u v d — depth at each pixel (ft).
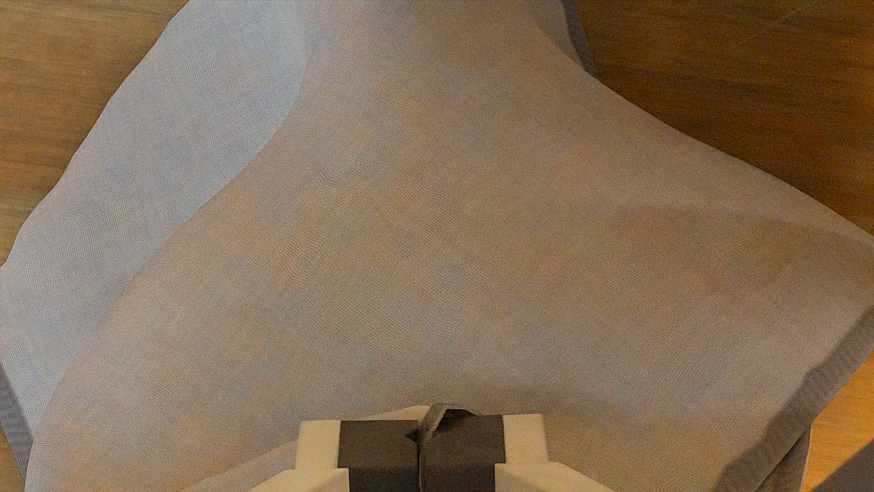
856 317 1.107
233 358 1.079
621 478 1.050
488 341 1.045
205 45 1.249
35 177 1.284
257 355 1.073
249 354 1.075
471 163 1.070
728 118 1.269
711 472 1.049
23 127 1.289
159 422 1.095
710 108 1.271
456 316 1.044
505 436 0.909
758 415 1.060
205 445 1.092
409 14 1.125
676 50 1.277
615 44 1.279
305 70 1.145
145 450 1.095
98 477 1.087
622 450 1.051
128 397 1.097
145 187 1.253
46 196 1.262
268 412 1.077
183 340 1.089
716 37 1.277
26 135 1.288
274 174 1.103
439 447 0.902
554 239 1.065
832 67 1.271
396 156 1.071
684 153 1.137
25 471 1.253
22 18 1.299
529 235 1.061
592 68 1.271
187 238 1.120
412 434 0.918
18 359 1.254
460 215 1.055
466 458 0.891
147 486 1.083
